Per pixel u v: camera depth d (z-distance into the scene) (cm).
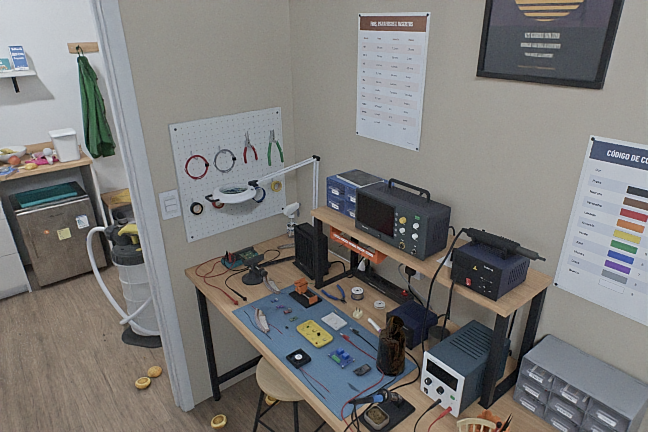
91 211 325.2
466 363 120.3
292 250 209.7
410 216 129.3
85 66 328.1
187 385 216.8
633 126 100.1
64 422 217.4
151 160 170.8
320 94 185.6
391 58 149.5
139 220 180.1
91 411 223.3
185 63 166.9
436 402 123.6
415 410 124.4
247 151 193.9
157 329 269.0
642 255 105.5
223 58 175.6
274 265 197.4
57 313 297.7
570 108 109.6
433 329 149.2
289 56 194.1
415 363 141.1
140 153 165.9
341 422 121.1
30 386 239.0
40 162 303.5
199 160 181.0
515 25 113.8
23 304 307.6
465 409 124.5
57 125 338.9
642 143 99.7
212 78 175.4
